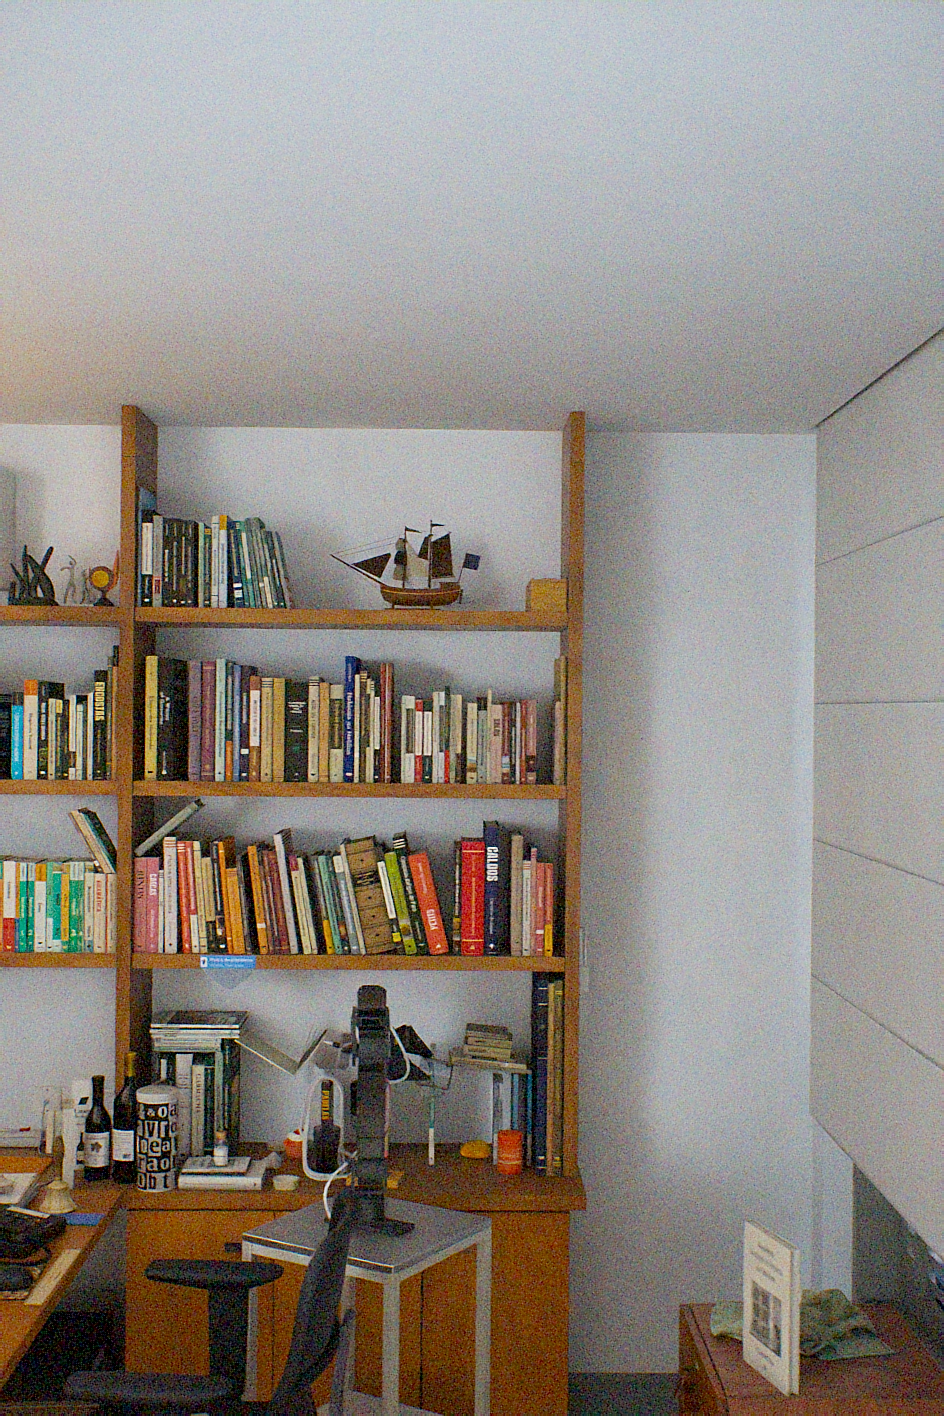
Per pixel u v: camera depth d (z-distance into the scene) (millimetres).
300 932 4140
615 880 4311
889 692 3516
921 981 3259
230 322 3128
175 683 4054
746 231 2503
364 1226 3523
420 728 4020
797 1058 4320
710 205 2377
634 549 4310
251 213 2438
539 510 4305
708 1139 4316
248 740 4019
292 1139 4109
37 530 4283
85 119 2055
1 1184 3614
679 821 4313
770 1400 2925
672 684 4312
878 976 3581
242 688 4017
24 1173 3796
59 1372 3809
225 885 4013
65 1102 3899
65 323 3150
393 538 4299
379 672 4299
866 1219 4163
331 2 1707
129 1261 3847
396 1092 4302
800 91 1938
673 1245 4315
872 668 3658
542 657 4306
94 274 2791
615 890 4311
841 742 3937
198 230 2527
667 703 4312
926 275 2743
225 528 4017
